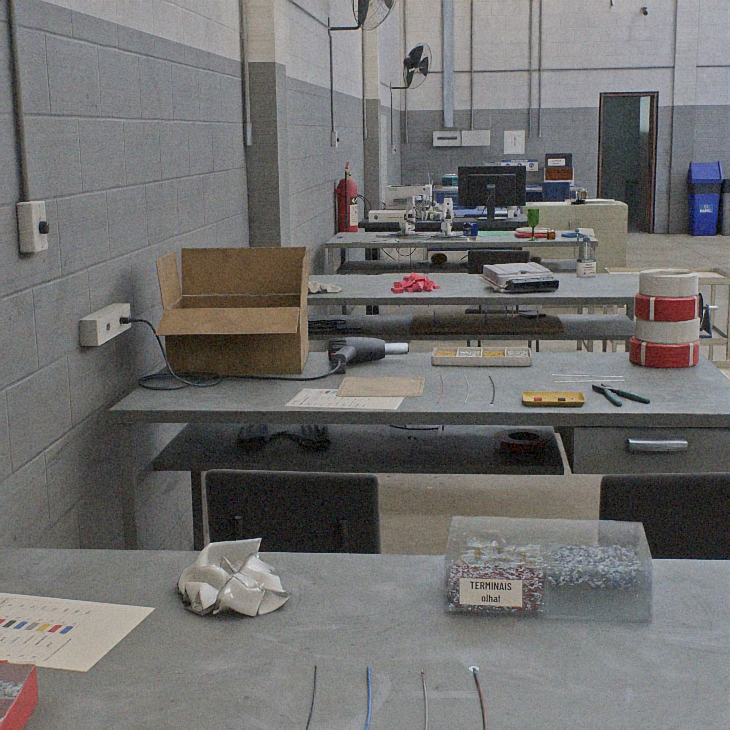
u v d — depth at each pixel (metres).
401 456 3.213
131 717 1.392
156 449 3.785
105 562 1.900
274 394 3.108
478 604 1.661
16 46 2.569
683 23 16.437
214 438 3.435
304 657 1.543
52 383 2.839
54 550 1.959
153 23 3.741
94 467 3.159
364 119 11.057
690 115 16.678
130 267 3.490
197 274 3.627
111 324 3.146
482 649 1.559
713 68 16.570
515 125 16.972
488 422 2.882
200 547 3.823
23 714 1.365
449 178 16.928
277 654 1.553
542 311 9.933
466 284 5.287
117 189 3.360
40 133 2.757
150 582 1.811
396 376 3.314
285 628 1.635
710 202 16.499
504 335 5.104
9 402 2.574
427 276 5.604
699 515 2.381
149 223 3.697
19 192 2.629
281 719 1.381
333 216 8.706
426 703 1.409
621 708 1.395
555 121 16.910
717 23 16.444
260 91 5.232
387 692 1.443
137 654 1.560
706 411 2.847
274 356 3.360
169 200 3.943
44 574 1.852
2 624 1.661
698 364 3.415
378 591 1.761
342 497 2.406
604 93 16.949
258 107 5.247
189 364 3.369
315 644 1.582
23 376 2.655
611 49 16.641
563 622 1.640
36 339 2.734
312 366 3.475
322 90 8.040
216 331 3.218
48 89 2.810
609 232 9.937
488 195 9.039
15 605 1.728
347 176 8.764
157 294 3.793
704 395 3.018
